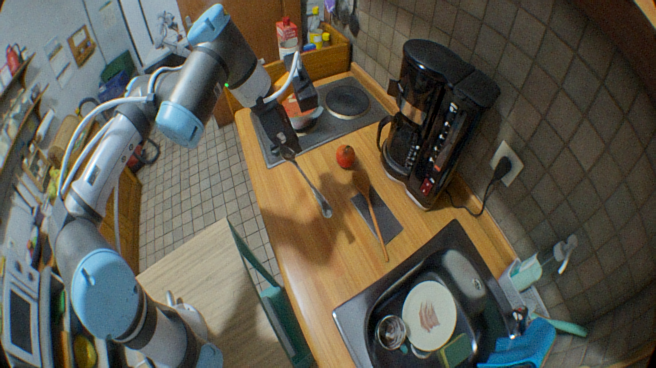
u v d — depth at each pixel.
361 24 0.788
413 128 0.503
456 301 0.555
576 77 0.189
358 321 0.426
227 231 0.554
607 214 0.161
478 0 0.336
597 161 0.180
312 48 0.962
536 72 0.278
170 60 2.553
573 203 0.253
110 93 1.463
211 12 0.202
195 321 0.383
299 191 0.613
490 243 0.508
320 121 0.768
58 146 0.630
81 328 0.505
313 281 0.479
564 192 0.275
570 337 0.219
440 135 0.415
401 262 0.498
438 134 0.419
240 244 0.661
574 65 0.185
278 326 0.919
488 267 0.469
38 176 0.460
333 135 0.728
